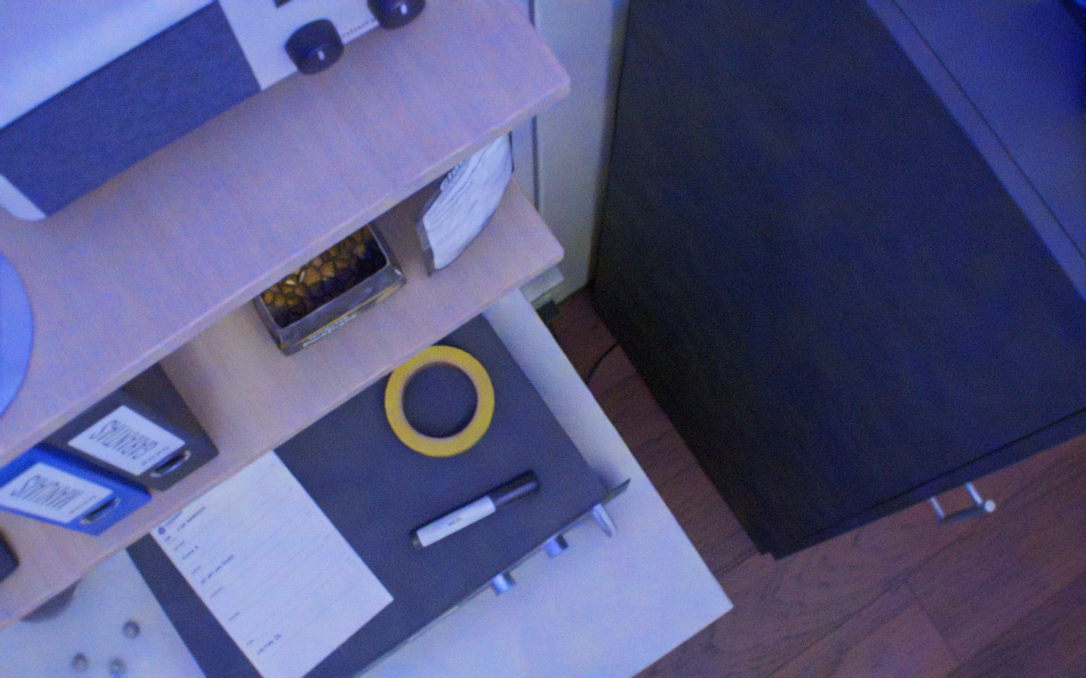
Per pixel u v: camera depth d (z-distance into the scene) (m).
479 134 0.759
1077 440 2.419
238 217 0.751
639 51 1.347
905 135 0.924
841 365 1.351
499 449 1.426
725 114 1.231
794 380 1.536
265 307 1.035
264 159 0.757
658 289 1.889
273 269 0.745
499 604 1.482
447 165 0.766
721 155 1.310
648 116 1.452
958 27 0.856
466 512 1.398
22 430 0.729
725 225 1.432
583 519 1.482
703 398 2.037
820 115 1.038
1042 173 0.838
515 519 1.413
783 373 1.561
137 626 1.473
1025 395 0.987
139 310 0.741
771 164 1.200
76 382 0.734
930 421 1.208
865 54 0.906
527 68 0.766
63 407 0.731
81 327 0.739
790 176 1.175
